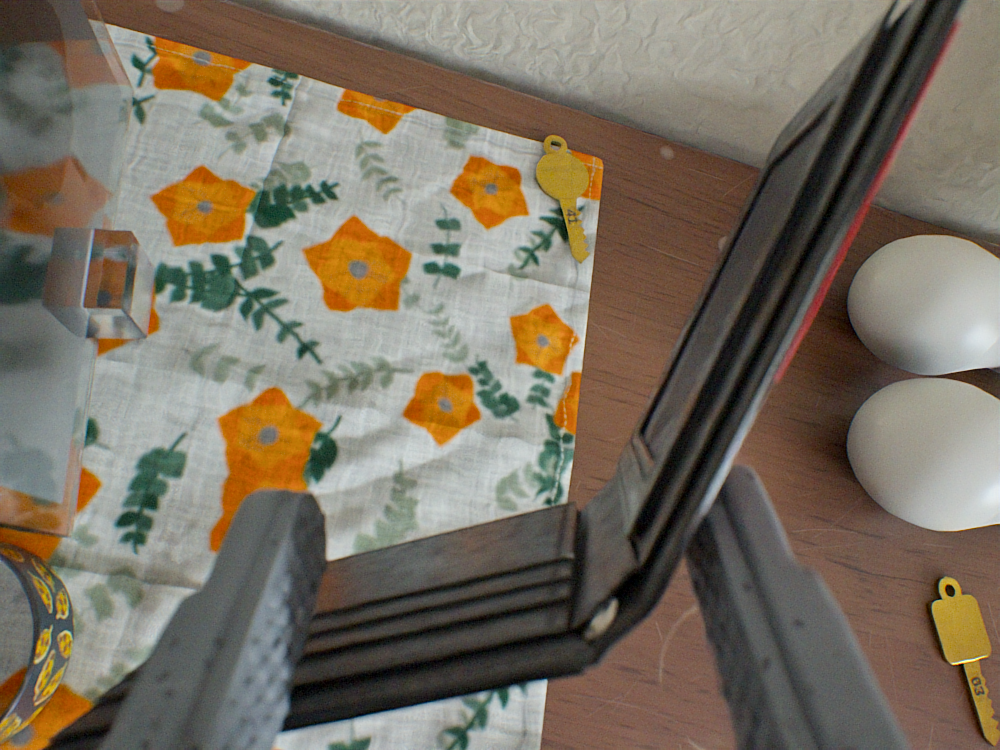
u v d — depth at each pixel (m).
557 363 0.270
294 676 0.096
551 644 0.092
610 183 0.305
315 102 0.284
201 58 0.279
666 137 0.344
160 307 0.243
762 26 0.274
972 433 0.232
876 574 0.271
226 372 0.238
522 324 0.272
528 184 0.294
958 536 0.285
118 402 0.229
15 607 0.204
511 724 0.224
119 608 0.209
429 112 0.295
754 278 0.097
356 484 0.238
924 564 0.278
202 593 0.088
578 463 0.259
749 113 0.318
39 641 0.181
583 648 0.089
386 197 0.277
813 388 0.293
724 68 0.297
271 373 0.242
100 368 0.230
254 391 0.239
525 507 0.248
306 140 0.277
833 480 0.281
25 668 0.200
